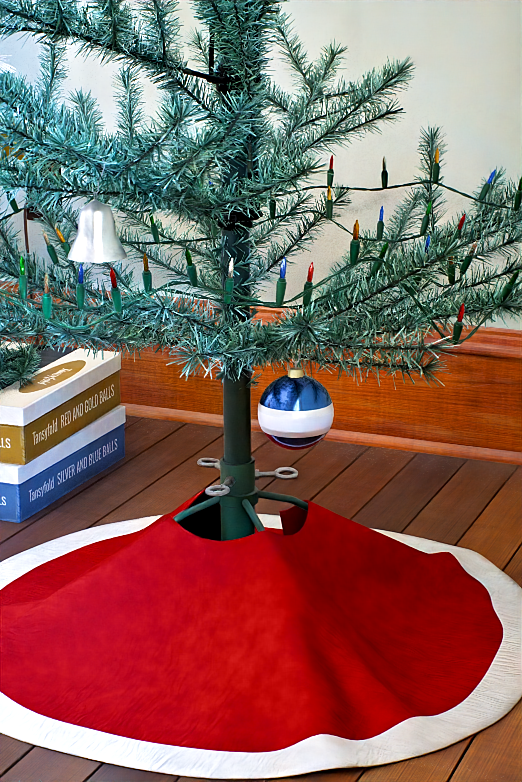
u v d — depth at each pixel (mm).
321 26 2447
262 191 1519
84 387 2354
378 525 2217
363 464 2473
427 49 2392
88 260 1337
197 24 2526
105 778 1551
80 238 1345
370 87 2093
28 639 1775
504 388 2464
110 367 2435
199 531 2147
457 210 2439
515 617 1910
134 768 1567
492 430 2490
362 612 1858
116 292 1401
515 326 2451
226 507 1842
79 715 1669
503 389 2465
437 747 1602
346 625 1755
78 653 1767
